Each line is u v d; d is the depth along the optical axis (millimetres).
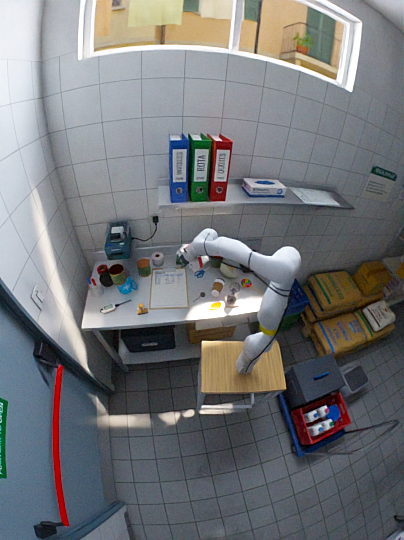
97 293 1202
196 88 788
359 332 1783
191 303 1211
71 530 291
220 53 668
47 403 675
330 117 946
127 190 1107
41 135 693
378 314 1814
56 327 860
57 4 260
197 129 943
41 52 437
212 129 955
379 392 1535
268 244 1619
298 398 1279
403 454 955
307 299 1787
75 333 1065
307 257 1829
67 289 1043
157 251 1441
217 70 733
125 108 792
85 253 1343
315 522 702
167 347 1631
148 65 663
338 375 1317
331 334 1774
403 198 1490
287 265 565
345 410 1207
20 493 235
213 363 1076
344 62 718
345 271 2157
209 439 1340
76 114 741
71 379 975
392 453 1012
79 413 939
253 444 1311
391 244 1951
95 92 694
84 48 544
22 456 367
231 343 1167
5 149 466
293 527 707
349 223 1615
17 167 564
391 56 559
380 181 1320
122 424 1353
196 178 915
